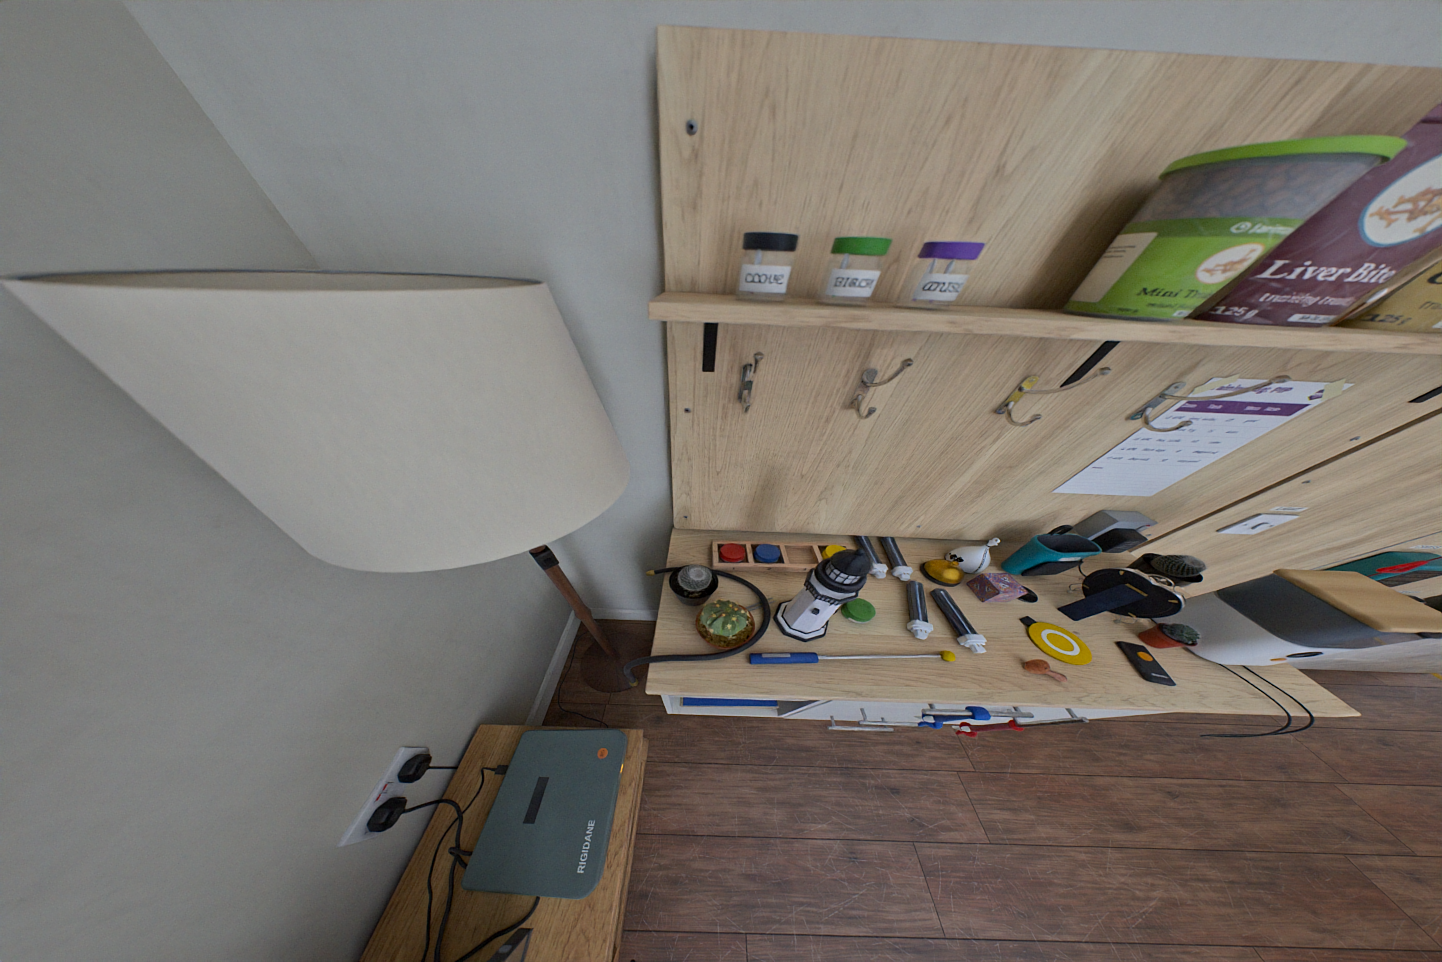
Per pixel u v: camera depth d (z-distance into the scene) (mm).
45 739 267
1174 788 1078
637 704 1220
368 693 535
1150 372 471
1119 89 275
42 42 247
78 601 277
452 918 565
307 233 401
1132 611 639
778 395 517
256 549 386
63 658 272
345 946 526
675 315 306
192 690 344
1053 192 326
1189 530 781
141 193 293
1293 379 474
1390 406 505
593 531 931
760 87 279
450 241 404
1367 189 274
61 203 258
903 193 329
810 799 1021
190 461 332
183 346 174
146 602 311
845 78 274
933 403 521
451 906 575
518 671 1003
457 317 216
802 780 1058
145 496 307
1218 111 283
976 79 273
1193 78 270
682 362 477
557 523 349
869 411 468
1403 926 860
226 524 360
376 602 538
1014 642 636
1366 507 698
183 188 316
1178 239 281
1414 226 284
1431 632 452
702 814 983
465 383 235
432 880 598
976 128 294
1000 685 568
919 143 302
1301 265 308
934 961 789
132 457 298
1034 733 1192
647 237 396
